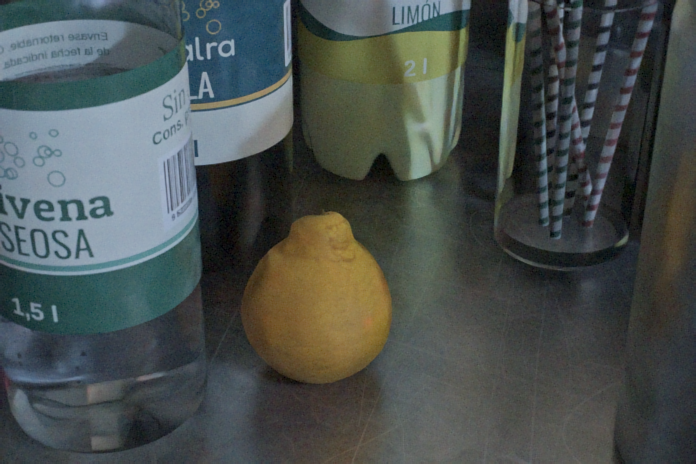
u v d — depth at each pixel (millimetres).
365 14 666
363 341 533
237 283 634
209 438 526
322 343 525
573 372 567
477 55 885
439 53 688
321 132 721
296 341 527
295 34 948
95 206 447
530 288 630
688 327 443
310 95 718
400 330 597
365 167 719
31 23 499
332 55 688
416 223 689
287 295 526
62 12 501
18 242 457
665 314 453
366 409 543
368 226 686
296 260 531
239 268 647
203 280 637
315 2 680
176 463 512
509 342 588
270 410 543
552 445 522
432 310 612
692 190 421
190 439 525
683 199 428
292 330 526
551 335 593
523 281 636
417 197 716
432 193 721
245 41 576
